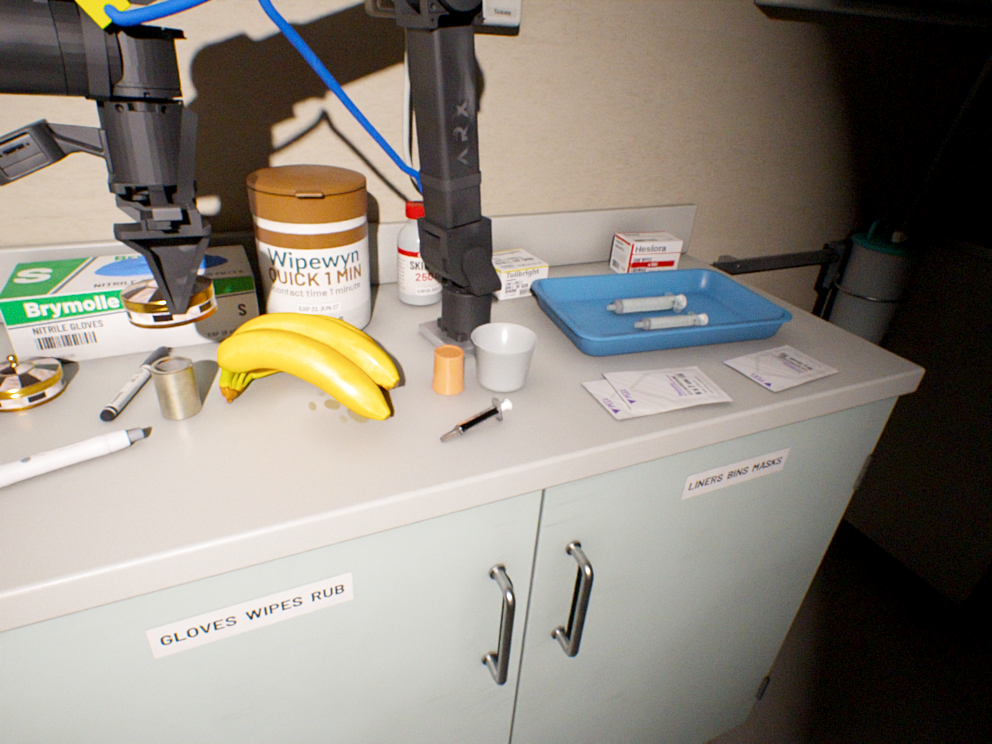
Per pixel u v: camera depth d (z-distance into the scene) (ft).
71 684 1.484
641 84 3.008
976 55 3.894
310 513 1.512
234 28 2.216
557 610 2.230
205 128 2.330
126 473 1.603
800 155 3.680
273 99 2.378
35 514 1.456
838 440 2.491
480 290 2.190
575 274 3.162
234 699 1.748
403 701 2.102
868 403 2.374
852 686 4.365
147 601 1.459
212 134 2.349
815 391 2.211
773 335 2.576
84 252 2.305
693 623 2.752
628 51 2.895
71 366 2.064
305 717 1.922
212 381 2.031
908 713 4.210
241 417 1.858
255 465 1.662
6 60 1.179
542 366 2.257
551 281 2.750
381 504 1.571
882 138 3.904
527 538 1.952
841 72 3.500
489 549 1.899
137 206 1.490
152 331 2.158
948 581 4.728
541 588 2.119
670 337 2.378
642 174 3.270
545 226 3.098
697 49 3.043
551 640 2.314
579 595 2.048
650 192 3.349
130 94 1.330
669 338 2.380
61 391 1.912
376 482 1.629
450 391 2.035
